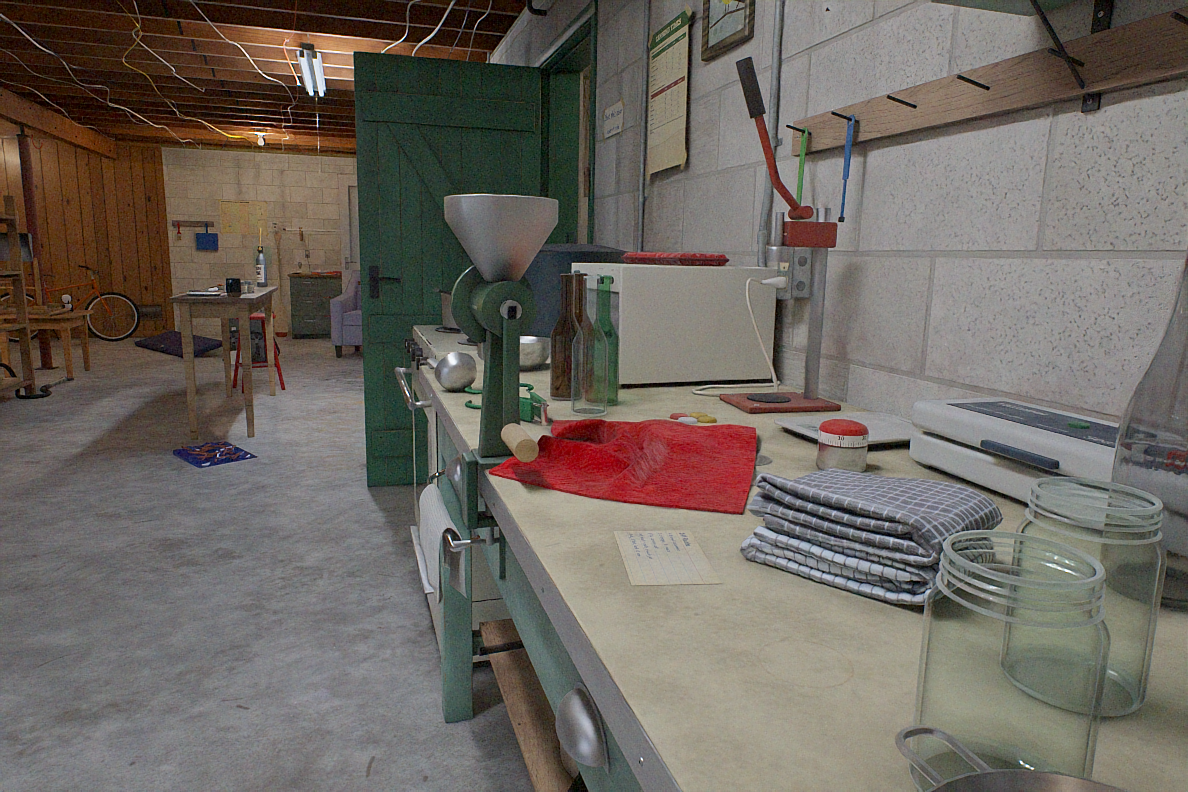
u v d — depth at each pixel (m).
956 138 1.200
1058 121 1.027
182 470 4.032
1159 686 0.497
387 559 2.921
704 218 2.058
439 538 1.390
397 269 3.651
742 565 0.680
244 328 4.646
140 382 6.625
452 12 4.417
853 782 0.399
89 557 2.880
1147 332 0.922
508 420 0.937
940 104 1.200
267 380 6.864
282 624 2.396
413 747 1.814
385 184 3.572
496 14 4.491
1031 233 1.074
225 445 4.425
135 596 2.567
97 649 2.224
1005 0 0.993
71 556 2.886
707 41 1.973
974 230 1.171
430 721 1.916
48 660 2.160
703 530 0.765
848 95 1.451
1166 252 0.899
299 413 5.503
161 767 1.725
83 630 2.333
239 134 8.850
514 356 0.926
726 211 1.937
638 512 0.815
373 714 1.940
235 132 8.834
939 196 1.238
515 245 0.920
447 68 3.557
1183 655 0.538
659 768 0.417
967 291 1.189
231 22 4.446
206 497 3.603
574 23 3.092
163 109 7.541
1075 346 1.014
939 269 1.244
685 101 2.093
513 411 0.937
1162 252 0.904
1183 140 0.875
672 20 2.151
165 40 5.049
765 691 0.482
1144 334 0.925
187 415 5.359
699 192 2.082
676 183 2.227
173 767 1.726
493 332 0.929
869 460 1.050
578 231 3.911
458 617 1.869
